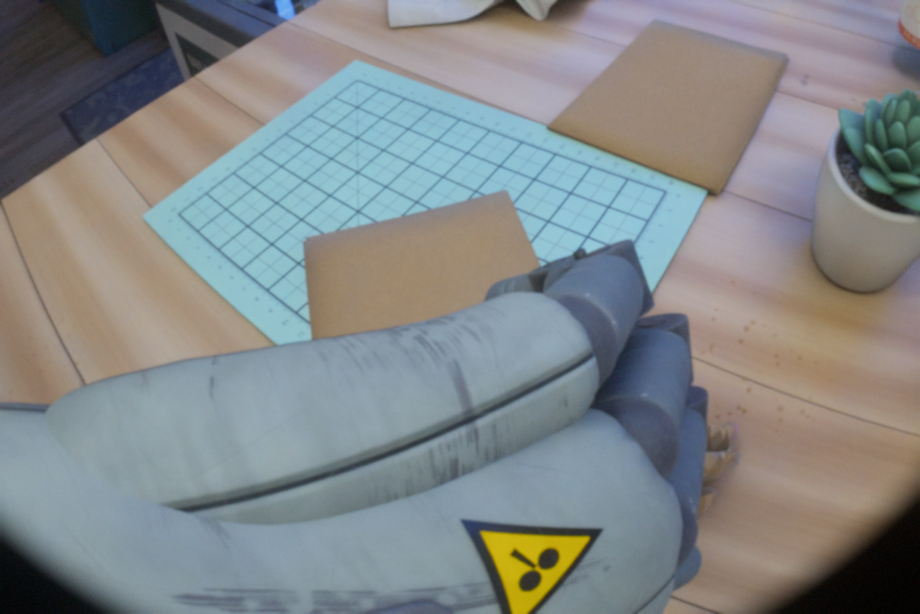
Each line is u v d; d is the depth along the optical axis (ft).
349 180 1.275
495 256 1.036
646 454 0.199
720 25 1.577
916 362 0.621
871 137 0.764
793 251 0.911
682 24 1.613
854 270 0.757
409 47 1.727
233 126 1.516
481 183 1.213
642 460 0.191
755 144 1.168
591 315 0.225
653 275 0.940
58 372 0.858
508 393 0.182
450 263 1.037
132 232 1.205
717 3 1.677
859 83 1.247
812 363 0.708
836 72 1.303
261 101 1.599
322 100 1.546
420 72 1.612
